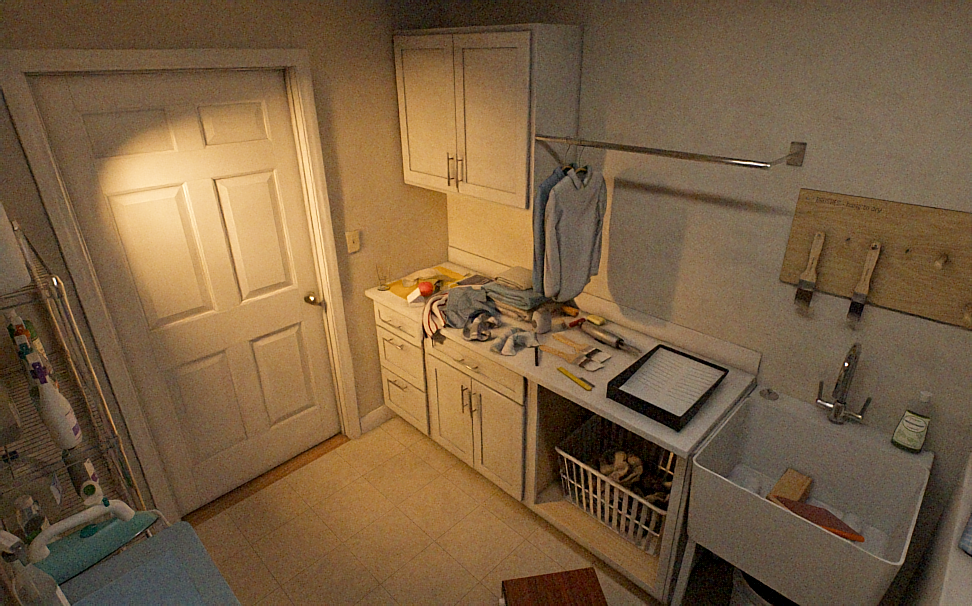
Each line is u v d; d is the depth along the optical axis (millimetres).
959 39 1441
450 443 2818
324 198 2564
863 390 1878
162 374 2352
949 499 1664
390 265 2994
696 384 2012
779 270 1953
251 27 2135
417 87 2558
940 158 1543
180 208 2216
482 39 2179
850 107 1656
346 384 2994
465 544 2470
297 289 2710
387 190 2835
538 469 2472
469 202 3028
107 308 2093
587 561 2384
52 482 1845
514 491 2531
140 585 1327
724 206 2023
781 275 1935
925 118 1540
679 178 2114
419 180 2757
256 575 2329
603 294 2557
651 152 1838
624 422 1869
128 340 2212
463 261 3198
